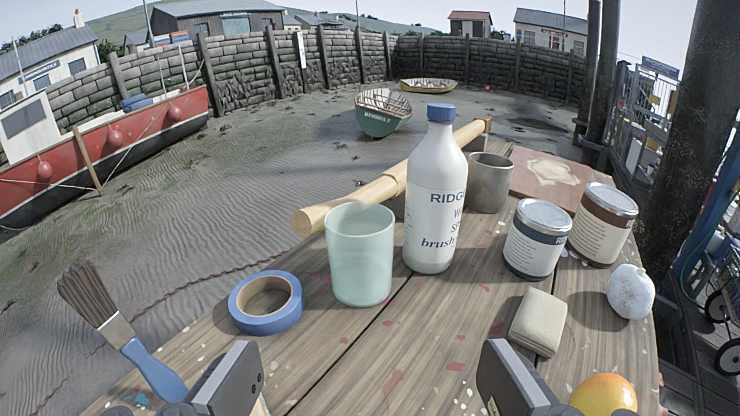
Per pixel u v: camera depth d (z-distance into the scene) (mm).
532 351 293
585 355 271
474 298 369
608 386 173
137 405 289
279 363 327
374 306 380
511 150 853
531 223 334
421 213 352
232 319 386
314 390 297
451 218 347
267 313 389
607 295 322
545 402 58
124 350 195
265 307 398
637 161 2430
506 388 72
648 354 241
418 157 319
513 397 67
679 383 727
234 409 82
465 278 401
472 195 533
